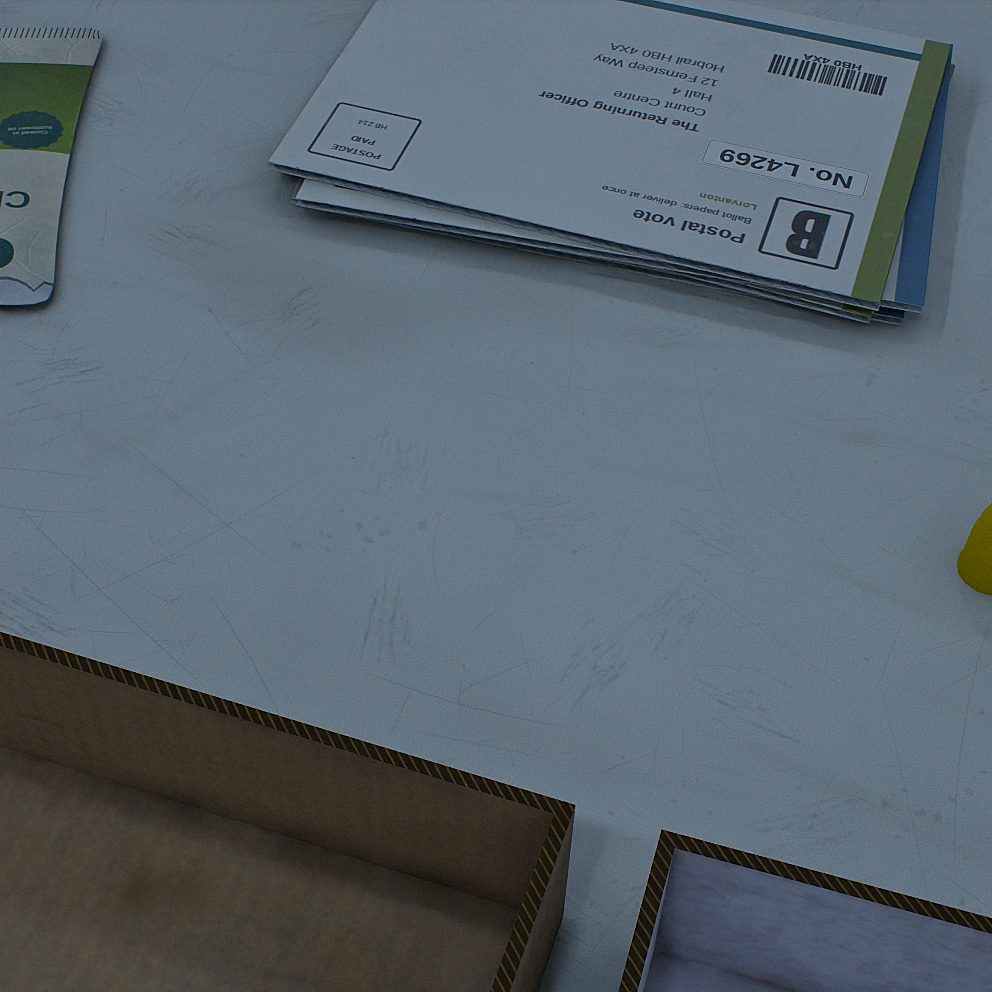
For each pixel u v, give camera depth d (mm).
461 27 687
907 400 574
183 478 543
